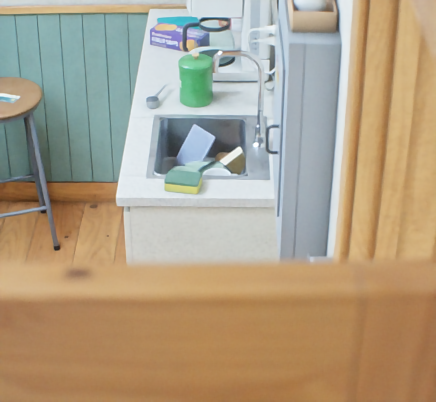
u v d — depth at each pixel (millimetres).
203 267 651
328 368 664
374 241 1652
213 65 2839
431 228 1636
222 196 2766
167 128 3151
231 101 3224
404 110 1504
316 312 637
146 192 2782
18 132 4186
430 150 1554
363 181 1588
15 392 671
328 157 1914
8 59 3998
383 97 1505
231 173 3059
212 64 2841
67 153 4240
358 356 658
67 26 3917
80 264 653
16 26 3917
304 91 1837
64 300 627
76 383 667
